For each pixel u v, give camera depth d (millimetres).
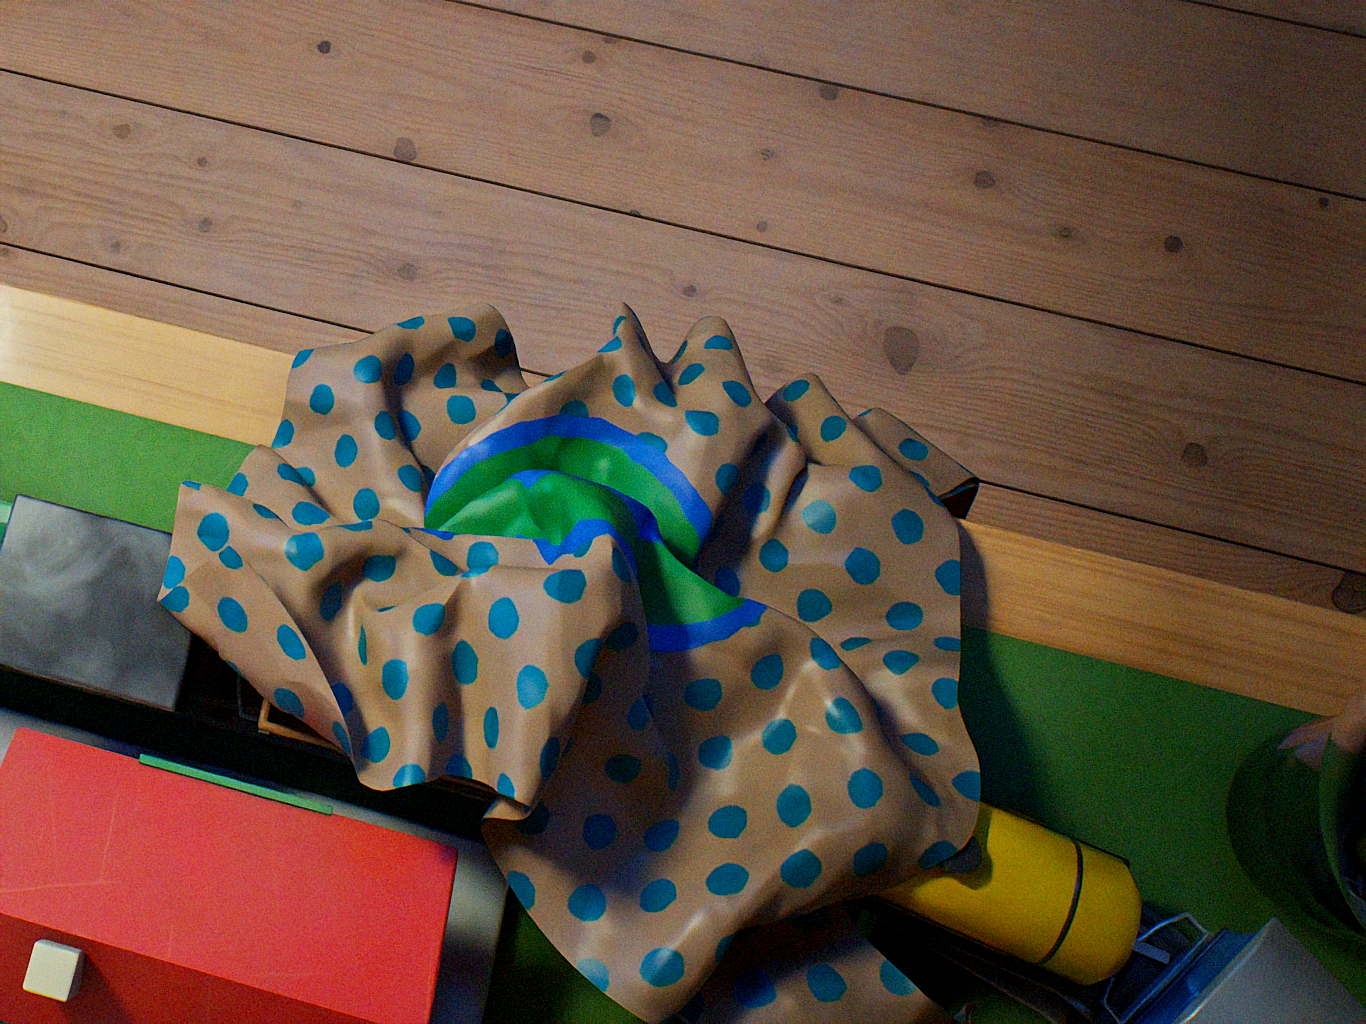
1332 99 1506
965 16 1545
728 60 1544
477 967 654
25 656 614
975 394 1444
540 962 664
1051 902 588
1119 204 1487
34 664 613
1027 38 1536
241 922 574
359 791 686
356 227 1512
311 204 1520
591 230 1501
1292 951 583
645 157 1519
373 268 1500
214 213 1522
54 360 746
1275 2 1535
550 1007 659
